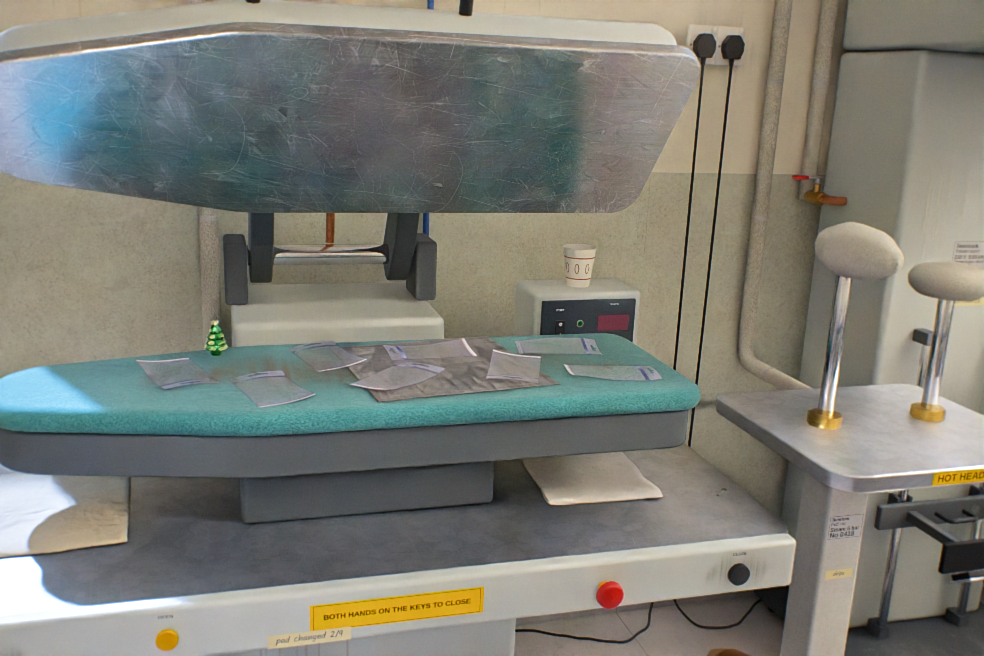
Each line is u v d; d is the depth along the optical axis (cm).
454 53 141.5
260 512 144.1
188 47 132.1
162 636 119.7
